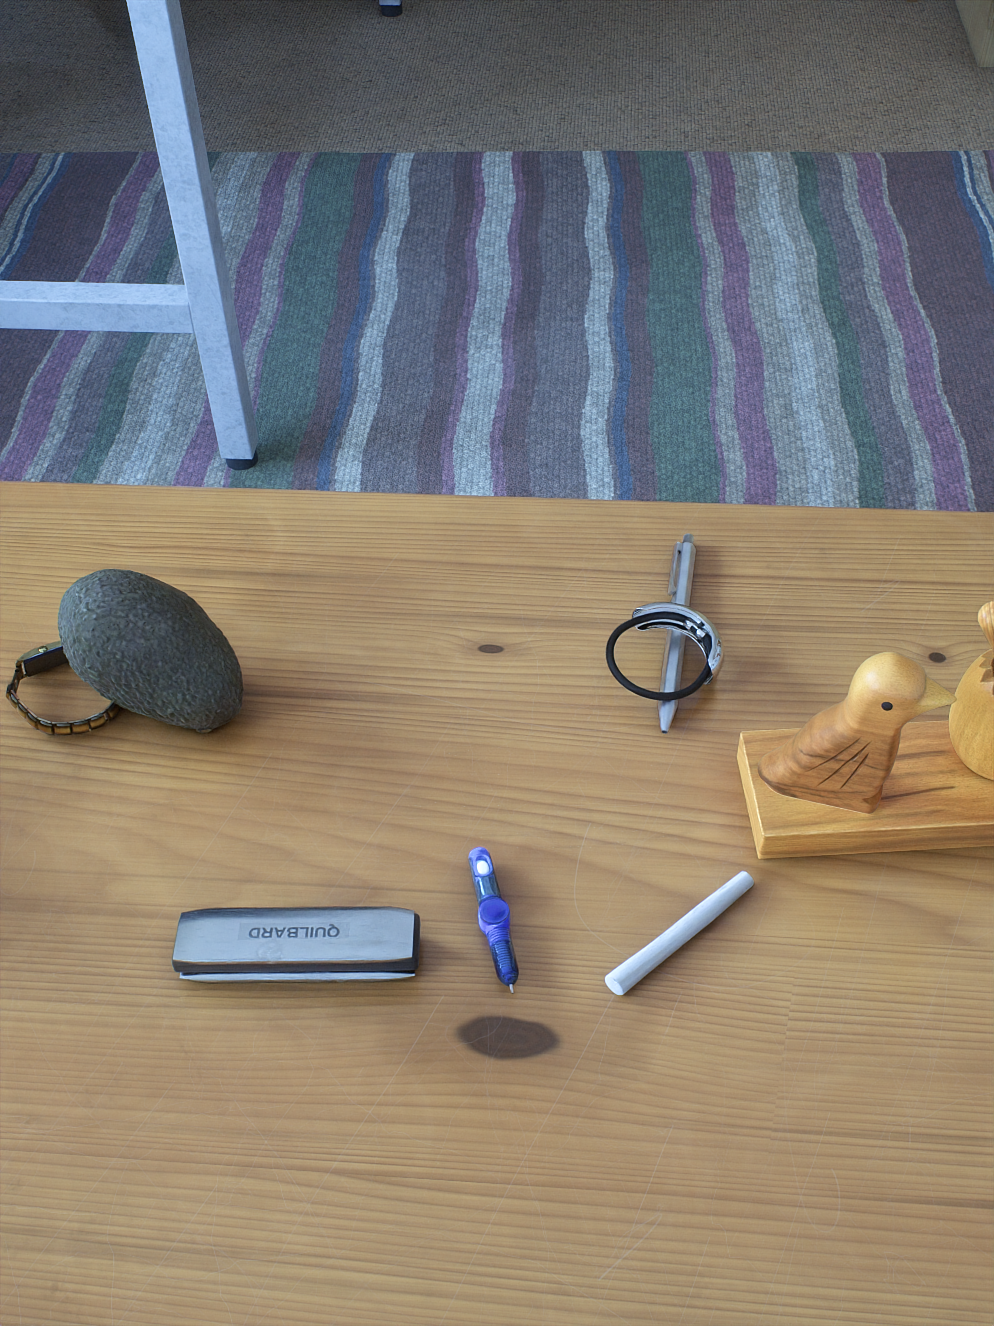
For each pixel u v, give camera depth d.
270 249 1.908
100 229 1.957
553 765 0.673
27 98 2.247
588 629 0.734
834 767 0.611
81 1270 0.517
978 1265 0.510
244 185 2.029
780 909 0.616
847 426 1.616
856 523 0.785
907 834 0.624
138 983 0.598
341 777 0.672
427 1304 0.506
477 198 1.987
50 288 1.462
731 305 1.789
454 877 0.631
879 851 0.633
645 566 0.766
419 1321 0.502
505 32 2.368
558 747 0.681
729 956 0.600
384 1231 0.524
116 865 0.640
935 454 1.578
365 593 0.757
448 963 0.601
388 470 1.582
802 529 0.783
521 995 0.590
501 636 0.732
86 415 1.666
